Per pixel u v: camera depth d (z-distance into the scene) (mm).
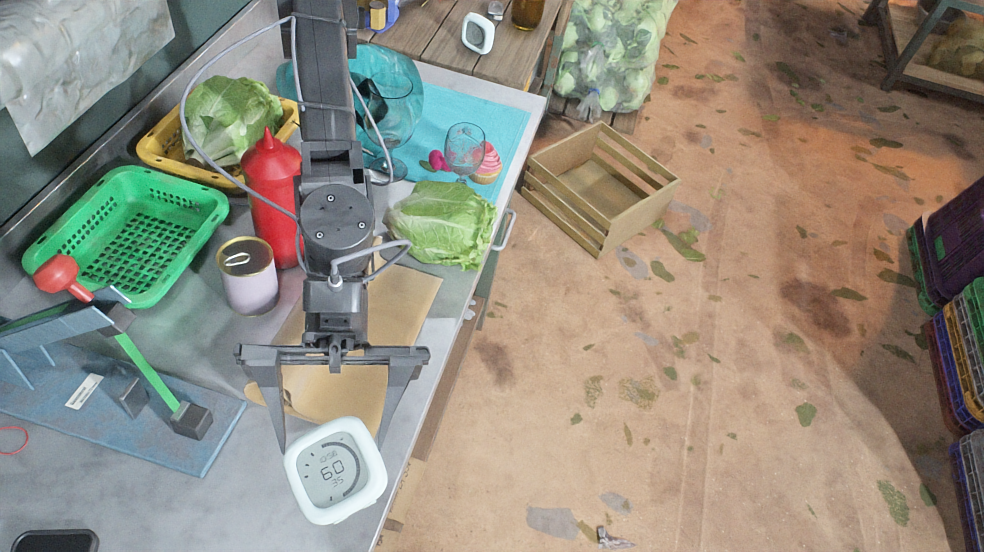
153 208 1048
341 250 555
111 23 838
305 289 522
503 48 1579
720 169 2624
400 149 1231
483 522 1611
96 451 807
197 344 919
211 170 1097
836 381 2039
